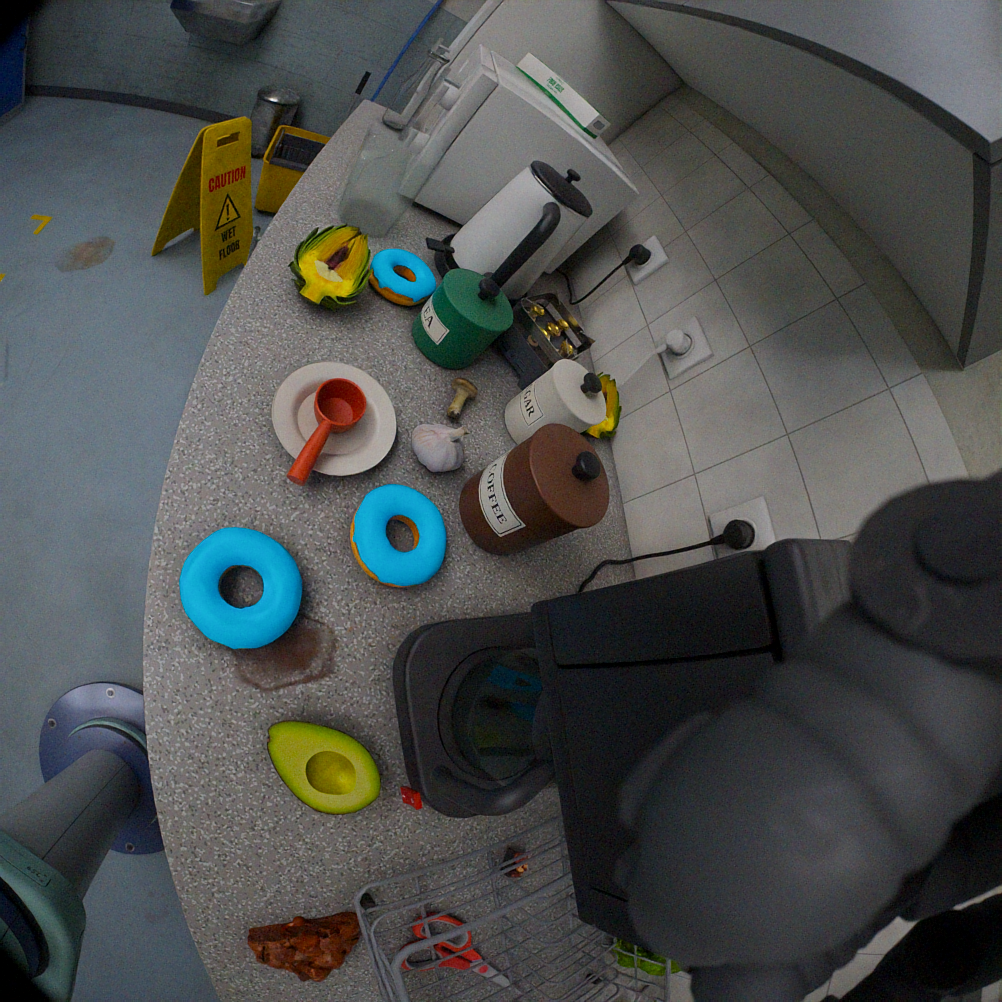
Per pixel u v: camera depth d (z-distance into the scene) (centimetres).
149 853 41.8
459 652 32.9
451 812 26.3
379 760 27.9
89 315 71.0
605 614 15.3
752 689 10.3
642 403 64.0
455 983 19.8
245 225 102.1
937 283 22.7
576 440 38.9
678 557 54.7
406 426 42.0
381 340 43.3
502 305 45.8
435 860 26.4
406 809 27.3
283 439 30.6
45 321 58.1
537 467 33.9
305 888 18.6
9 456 47.7
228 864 15.9
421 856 25.9
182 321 96.6
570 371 47.5
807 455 41.8
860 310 36.3
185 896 12.1
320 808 20.7
